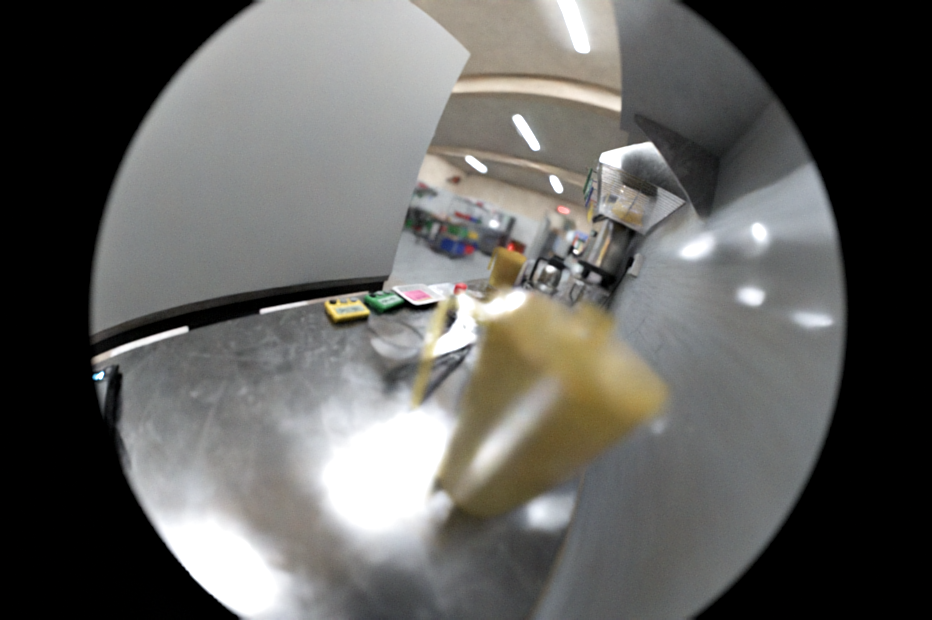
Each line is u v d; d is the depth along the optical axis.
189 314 0.258
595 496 0.208
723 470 0.061
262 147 0.255
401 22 0.231
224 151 0.185
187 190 0.151
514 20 0.650
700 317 0.196
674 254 0.369
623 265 1.148
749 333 0.094
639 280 0.627
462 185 8.373
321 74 0.236
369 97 0.368
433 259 4.595
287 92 0.212
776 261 0.062
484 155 4.755
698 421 0.122
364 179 0.518
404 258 3.963
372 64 0.299
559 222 9.597
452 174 7.581
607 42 0.547
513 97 1.674
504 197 7.716
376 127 0.444
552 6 0.395
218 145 0.164
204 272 0.265
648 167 0.356
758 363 0.072
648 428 0.204
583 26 0.491
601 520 0.157
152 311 0.146
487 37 0.933
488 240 7.596
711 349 0.150
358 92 0.337
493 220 7.490
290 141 0.300
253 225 0.334
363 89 0.340
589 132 2.128
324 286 0.595
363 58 0.270
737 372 0.096
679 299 0.281
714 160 0.176
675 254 0.362
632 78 0.152
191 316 0.265
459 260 5.367
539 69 1.225
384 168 0.546
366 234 0.626
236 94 0.120
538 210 7.203
